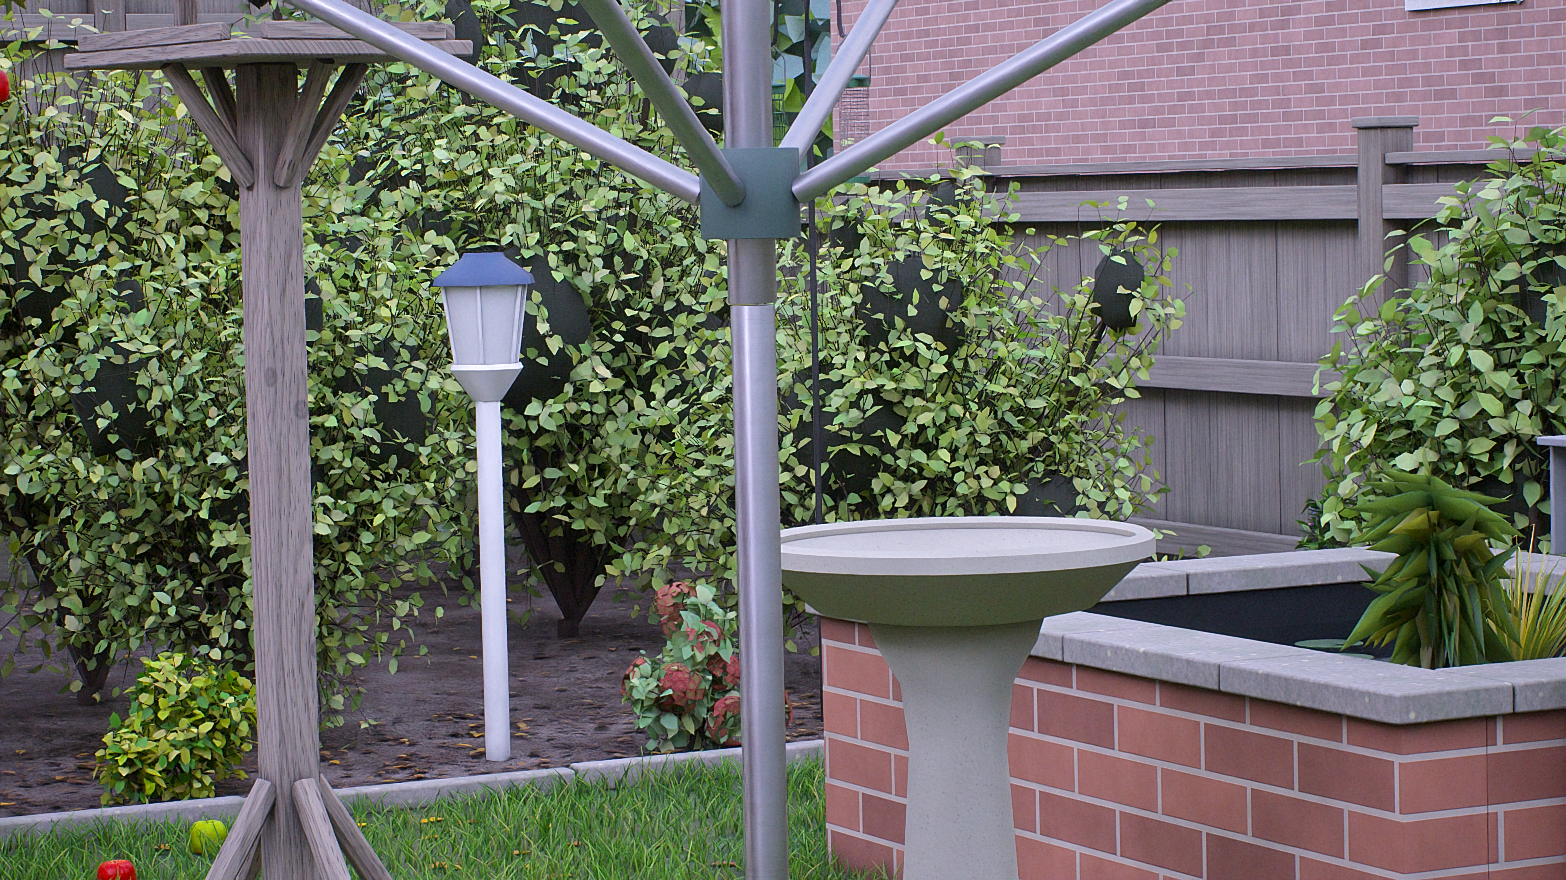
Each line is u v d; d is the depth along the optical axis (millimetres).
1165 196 9332
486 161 9223
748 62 3452
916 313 8063
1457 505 5173
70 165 7996
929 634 4642
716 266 8479
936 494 8268
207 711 7028
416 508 7608
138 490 7365
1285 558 6597
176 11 5090
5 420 8082
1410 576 5142
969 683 4672
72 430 8178
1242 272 9171
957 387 8193
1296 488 9016
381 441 7467
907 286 8073
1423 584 5204
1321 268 8879
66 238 7878
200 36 4734
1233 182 9186
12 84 8085
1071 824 5604
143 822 6770
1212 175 9270
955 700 4679
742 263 3465
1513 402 7279
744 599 3490
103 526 7634
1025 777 5718
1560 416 7151
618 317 9213
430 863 6341
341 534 7505
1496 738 4926
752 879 3505
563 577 9417
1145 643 5428
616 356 9296
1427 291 7218
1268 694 5091
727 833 6689
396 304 7699
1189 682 5263
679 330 9053
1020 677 5716
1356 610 6576
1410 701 4843
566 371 8987
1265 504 9131
